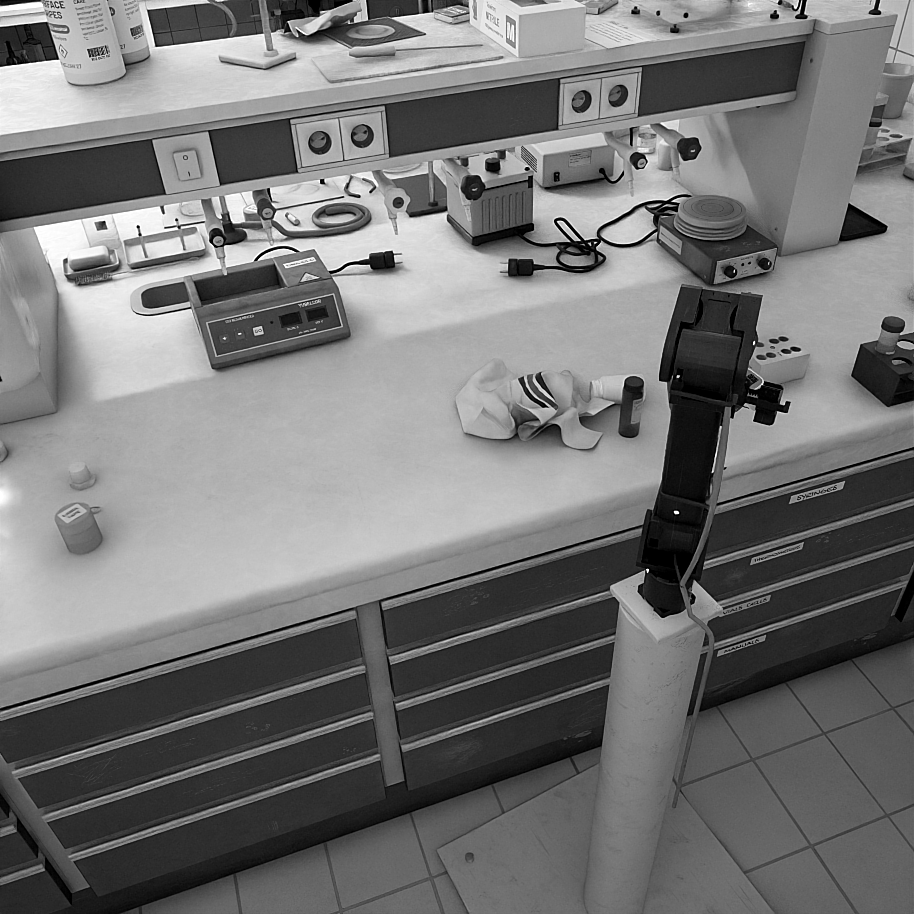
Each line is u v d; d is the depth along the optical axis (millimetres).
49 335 1621
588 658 1595
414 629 1379
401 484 1339
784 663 2040
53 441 1451
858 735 1985
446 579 1315
